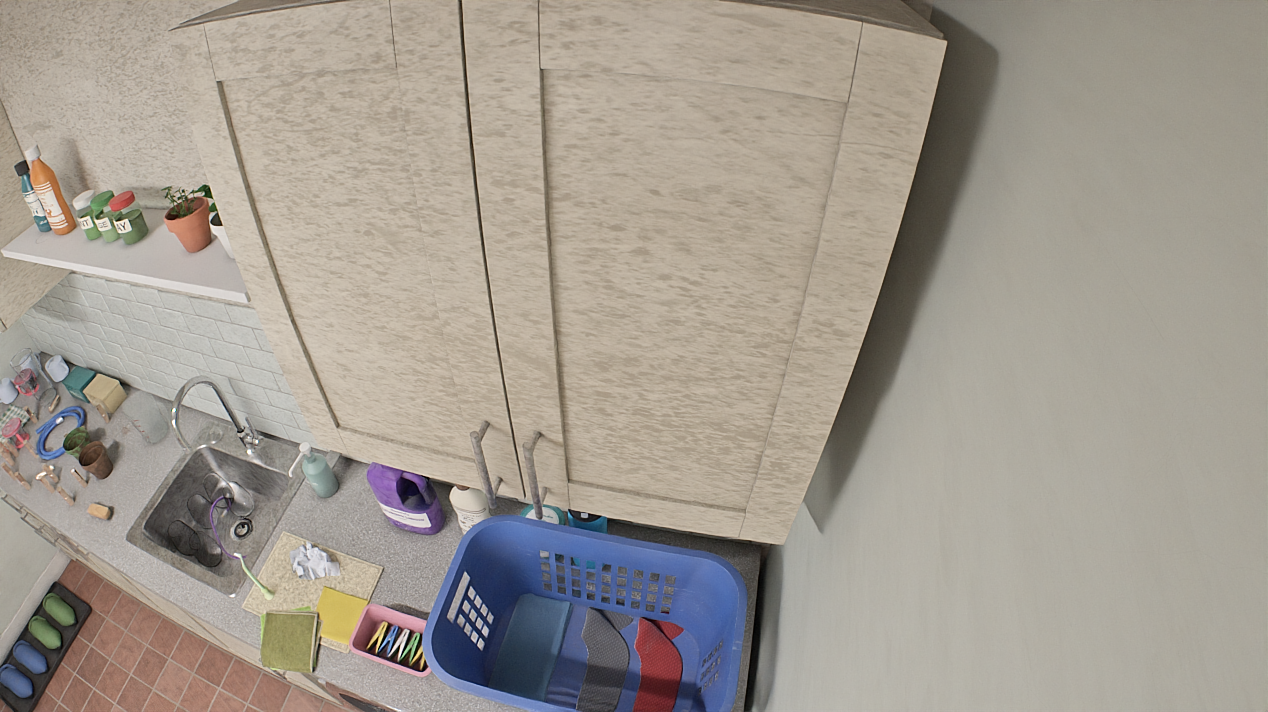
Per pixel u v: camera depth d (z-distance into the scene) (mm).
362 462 1583
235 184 606
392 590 1301
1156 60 225
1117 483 243
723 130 493
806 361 629
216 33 477
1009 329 404
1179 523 190
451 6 445
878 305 821
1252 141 161
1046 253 356
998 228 441
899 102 437
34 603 1694
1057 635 260
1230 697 130
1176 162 216
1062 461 302
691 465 788
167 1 764
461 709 1101
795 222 537
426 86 498
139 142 985
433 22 456
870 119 452
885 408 711
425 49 474
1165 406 215
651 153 519
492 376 734
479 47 468
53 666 1529
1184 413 201
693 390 698
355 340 755
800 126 477
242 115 550
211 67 505
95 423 1551
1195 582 170
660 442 768
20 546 1663
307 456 1410
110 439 1512
